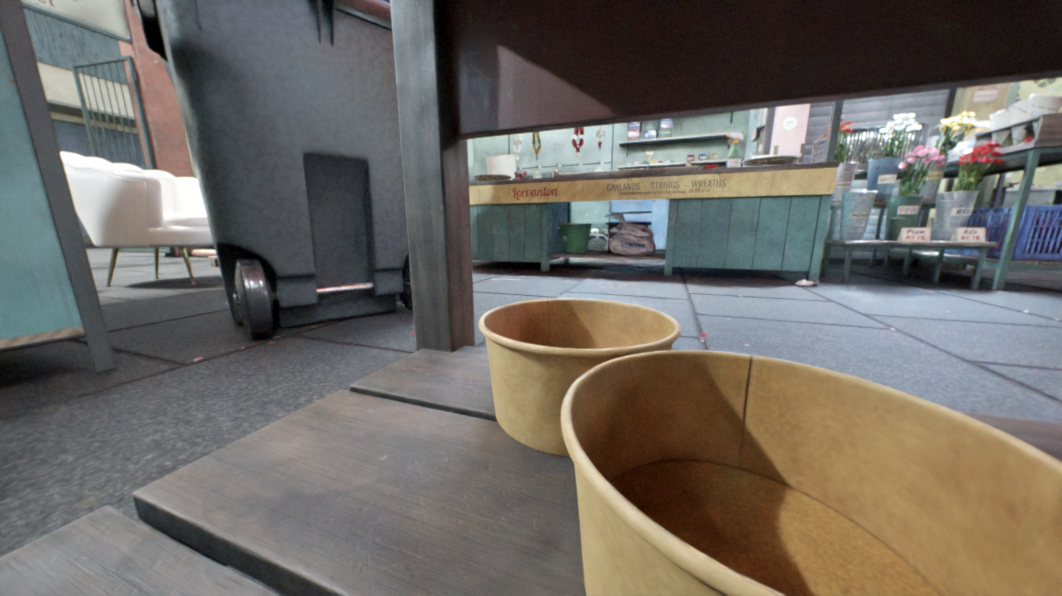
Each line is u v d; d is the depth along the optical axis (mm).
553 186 2658
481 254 3014
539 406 219
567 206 3332
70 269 801
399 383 331
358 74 1137
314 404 292
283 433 251
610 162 4723
